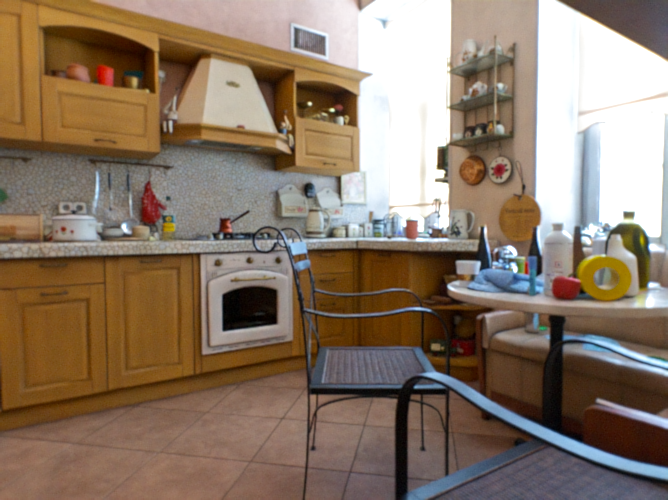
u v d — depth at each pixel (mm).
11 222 2287
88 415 2242
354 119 3475
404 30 3812
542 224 2529
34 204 2542
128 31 2486
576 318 2158
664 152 2296
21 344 2060
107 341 2259
